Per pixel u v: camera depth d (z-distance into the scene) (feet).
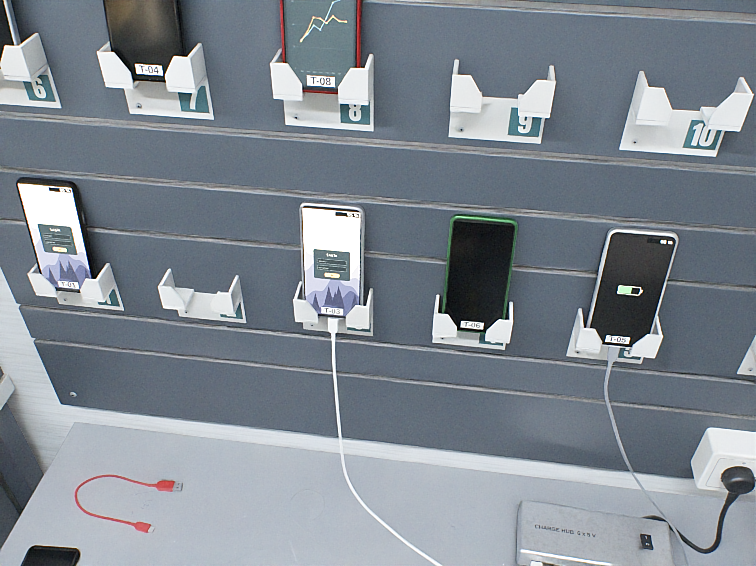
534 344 2.876
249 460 3.587
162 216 2.711
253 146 2.453
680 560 3.198
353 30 2.068
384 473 3.534
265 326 3.024
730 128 2.056
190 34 2.221
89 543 3.244
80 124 2.493
